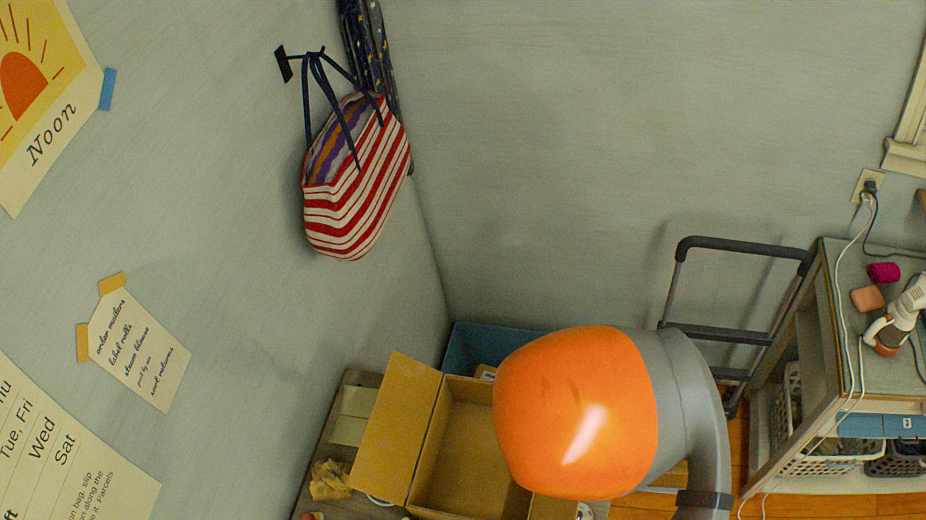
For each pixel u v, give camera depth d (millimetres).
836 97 998
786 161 1177
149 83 586
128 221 593
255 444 913
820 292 1290
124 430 600
